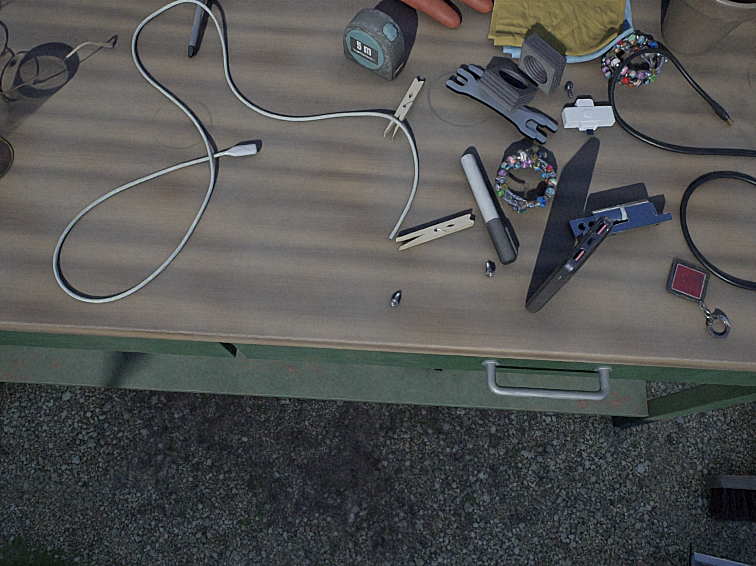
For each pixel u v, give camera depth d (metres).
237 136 0.646
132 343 0.690
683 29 0.660
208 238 0.601
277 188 0.623
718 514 1.292
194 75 0.674
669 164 0.642
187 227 0.605
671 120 0.663
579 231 0.602
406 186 0.627
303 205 0.617
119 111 0.655
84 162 0.631
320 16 0.709
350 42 0.649
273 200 0.618
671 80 0.683
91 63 0.678
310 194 0.622
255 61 0.683
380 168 0.634
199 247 0.598
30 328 0.581
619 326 0.575
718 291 0.590
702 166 0.642
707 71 0.689
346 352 0.674
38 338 0.691
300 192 0.622
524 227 0.612
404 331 0.569
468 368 0.726
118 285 0.581
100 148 0.637
